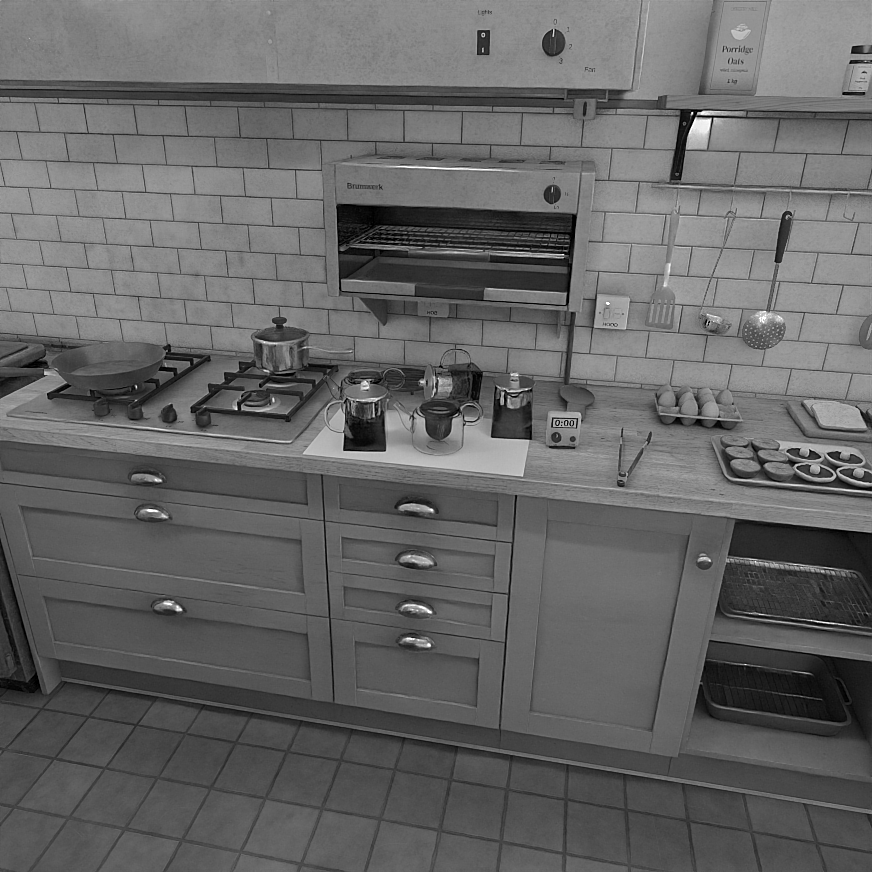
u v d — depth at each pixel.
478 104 1.838
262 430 1.732
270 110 1.942
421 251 1.608
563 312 2.014
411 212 1.956
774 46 1.682
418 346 2.135
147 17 1.344
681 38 1.710
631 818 1.837
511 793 1.897
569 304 1.643
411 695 1.918
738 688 2.021
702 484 1.539
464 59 1.273
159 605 1.921
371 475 1.611
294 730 2.075
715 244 1.870
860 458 1.625
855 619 1.723
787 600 1.815
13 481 1.866
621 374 2.055
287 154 1.981
